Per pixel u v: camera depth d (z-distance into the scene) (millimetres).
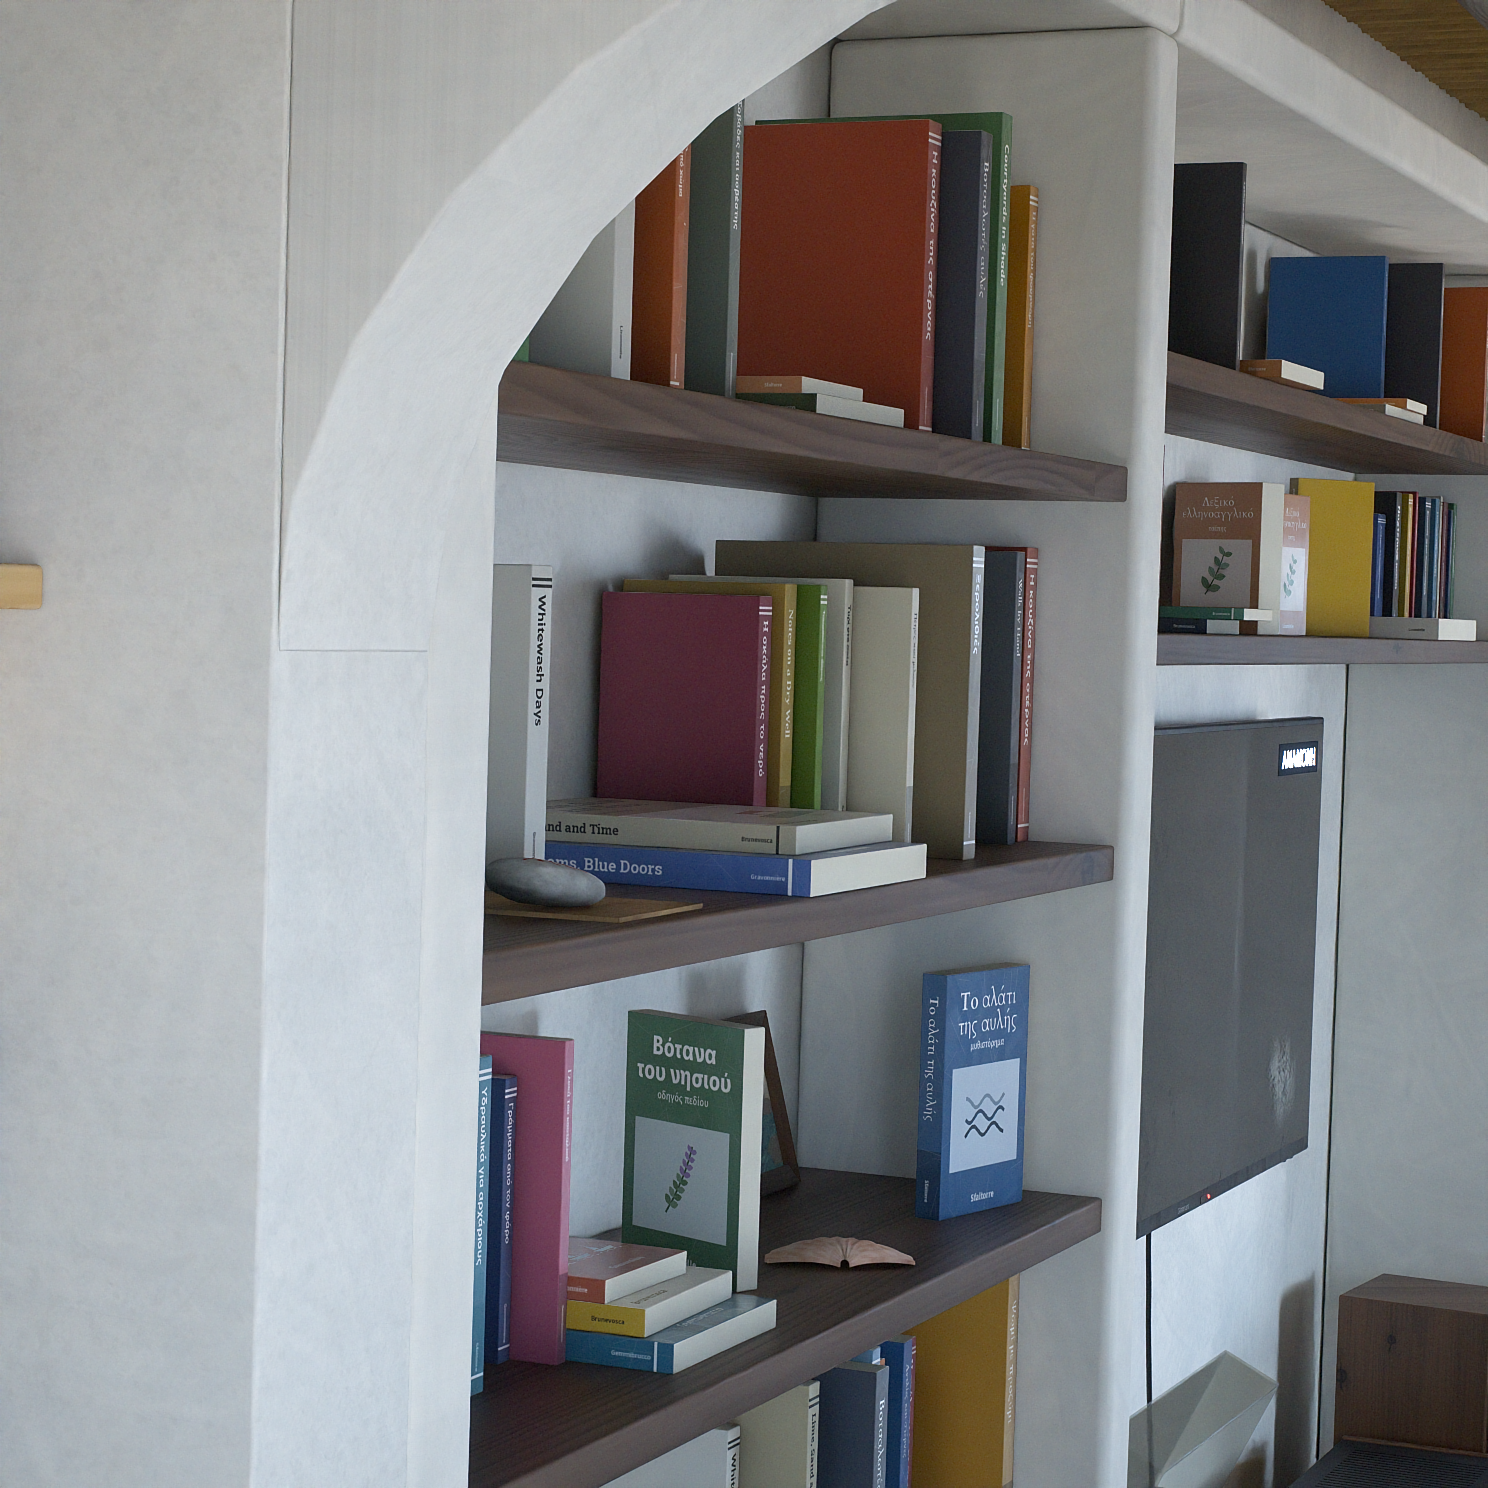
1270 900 4108
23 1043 1633
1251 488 3487
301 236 1557
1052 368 2828
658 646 2485
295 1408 1616
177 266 1585
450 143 1524
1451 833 4670
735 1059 2381
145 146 1591
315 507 1578
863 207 2575
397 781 1680
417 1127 1719
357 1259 1665
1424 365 4159
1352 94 3393
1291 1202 4581
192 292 1582
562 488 2486
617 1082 2618
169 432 1589
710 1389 2094
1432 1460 4329
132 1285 1610
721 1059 2392
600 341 1990
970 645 2575
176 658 1591
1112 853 2808
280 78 1559
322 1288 1635
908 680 2527
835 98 2904
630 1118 2463
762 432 2101
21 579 1601
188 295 1583
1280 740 4117
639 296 2119
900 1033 2900
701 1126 2407
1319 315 4123
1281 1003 4179
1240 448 4136
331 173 1550
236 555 1576
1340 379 4114
